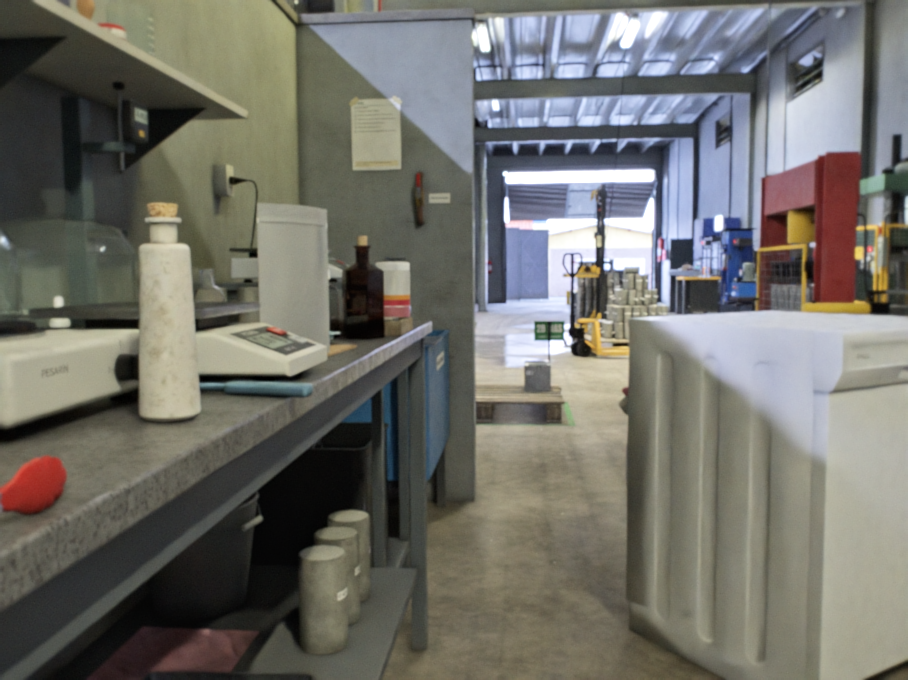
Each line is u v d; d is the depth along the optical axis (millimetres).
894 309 8156
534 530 3207
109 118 1936
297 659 1673
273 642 1751
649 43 12800
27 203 1617
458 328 3557
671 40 13356
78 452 595
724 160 17023
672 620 2169
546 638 2265
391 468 2793
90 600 510
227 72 2704
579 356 9677
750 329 1910
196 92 1788
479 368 8567
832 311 4534
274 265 1150
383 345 1442
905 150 8923
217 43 2617
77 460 569
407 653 2183
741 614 1975
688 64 14847
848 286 4659
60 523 434
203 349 928
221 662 1660
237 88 2798
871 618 1889
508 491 3778
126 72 1605
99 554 521
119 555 547
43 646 460
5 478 521
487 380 7621
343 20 3476
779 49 13245
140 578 576
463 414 3587
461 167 3497
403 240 3545
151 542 593
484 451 4620
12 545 395
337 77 3511
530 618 2396
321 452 2293
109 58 1500
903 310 8150
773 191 5546
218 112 2012
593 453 4547
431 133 3496
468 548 3006
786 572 1861
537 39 13229
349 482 2293
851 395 1789
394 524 3299
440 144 3497
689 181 20649
